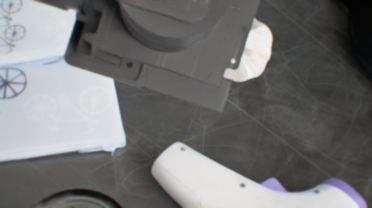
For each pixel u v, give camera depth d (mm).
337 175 750
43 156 741
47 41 780
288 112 778
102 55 526
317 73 800
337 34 824
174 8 405
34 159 740
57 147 735
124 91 778
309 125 773
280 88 790
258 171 747
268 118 774
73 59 527
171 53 512
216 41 513
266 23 825
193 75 512
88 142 738
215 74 518
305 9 836
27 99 758
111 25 510
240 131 765
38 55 774
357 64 808
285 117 775
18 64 778
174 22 409
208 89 536
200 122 767
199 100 536
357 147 765
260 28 599
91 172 737
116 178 736
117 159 744
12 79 771
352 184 747
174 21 409
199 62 512
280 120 773
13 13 795
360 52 812
